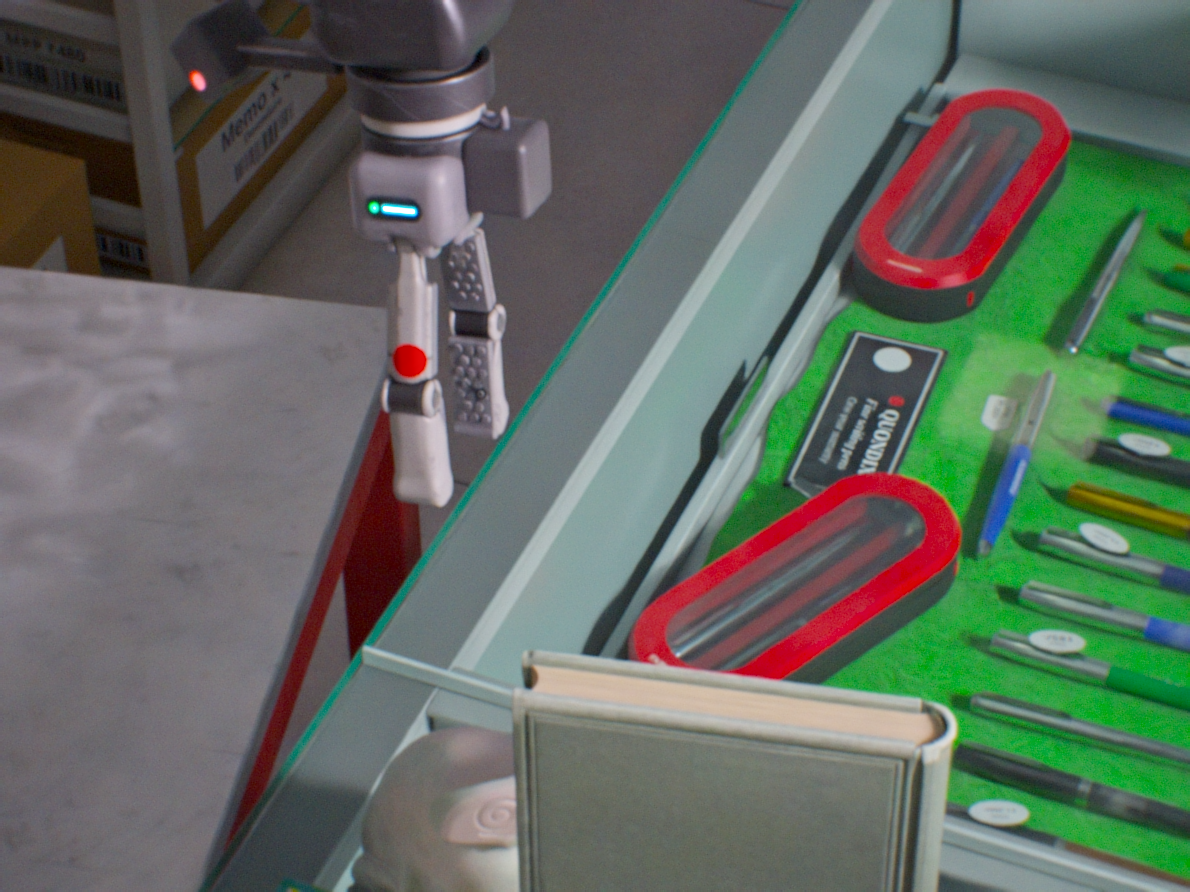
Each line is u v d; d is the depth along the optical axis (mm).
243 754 1330
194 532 1438
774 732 874
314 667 2408
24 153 2523
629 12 3117
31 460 1478
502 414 1003
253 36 963
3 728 1342
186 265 2649
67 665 1372
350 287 2776
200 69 964
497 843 1020
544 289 2772
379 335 1549
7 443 1487
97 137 2633
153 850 1288
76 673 1368
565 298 2762
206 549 1429
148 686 1361
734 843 910
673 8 3123
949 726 874
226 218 2757
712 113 2981
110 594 1406
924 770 875
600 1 3133
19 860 1284
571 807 913
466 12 889
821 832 899
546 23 3103
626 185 2892
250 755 1337
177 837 1294
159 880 1276
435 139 915
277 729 1391
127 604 1401
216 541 1433
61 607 1400
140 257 2706
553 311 2747
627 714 881
